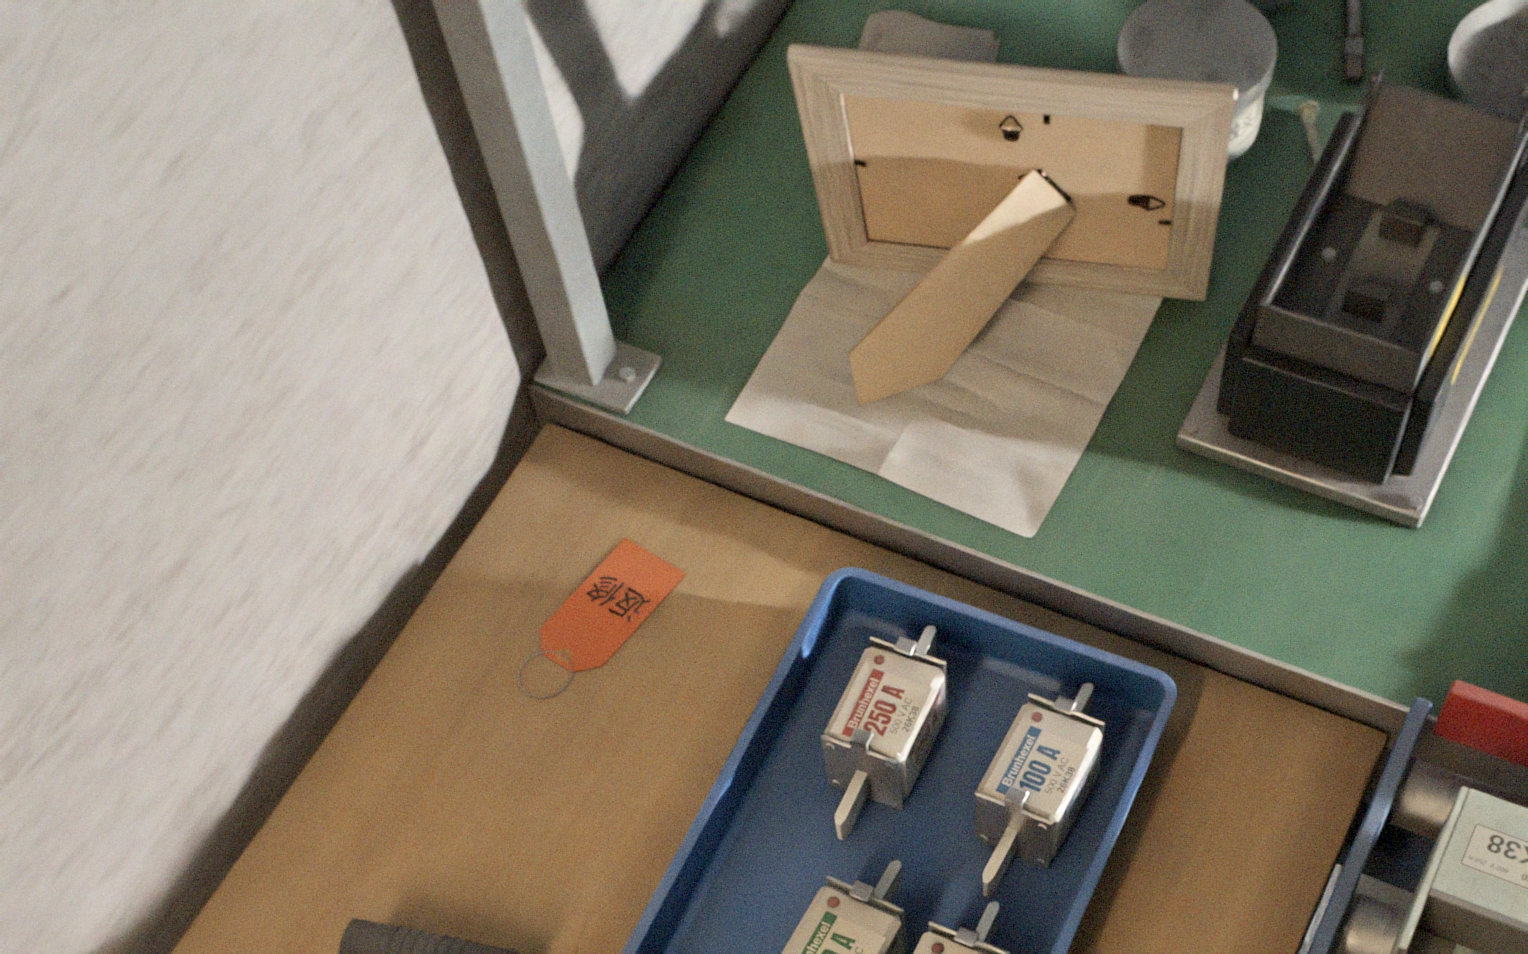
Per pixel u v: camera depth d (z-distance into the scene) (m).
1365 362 0.971
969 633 1.000
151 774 0.908
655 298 1.109
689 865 0.932
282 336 0.876
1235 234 1.123
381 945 0.904
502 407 1.074
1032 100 0.943
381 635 1.046
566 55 1.007
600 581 1.045
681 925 0.946
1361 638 0.997
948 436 1.060
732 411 1.071
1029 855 0.954
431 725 1.006
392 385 0.969
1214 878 0.958
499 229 1.007
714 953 0.940
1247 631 1.000
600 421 1.077
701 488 1.073
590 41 1.024
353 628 1.018
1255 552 1.023
